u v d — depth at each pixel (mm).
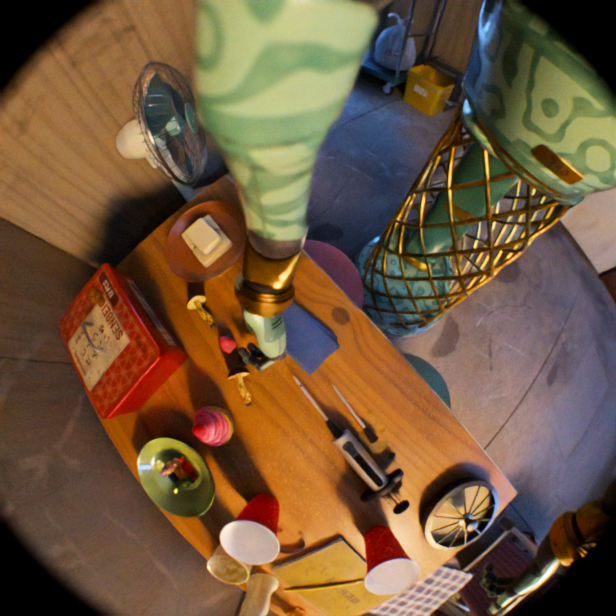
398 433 352
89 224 643
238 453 355
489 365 886
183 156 736
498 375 873
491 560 472
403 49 917
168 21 313
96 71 308
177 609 177
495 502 280
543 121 121
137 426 368
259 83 54
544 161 155
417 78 1052
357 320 397
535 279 961
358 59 55
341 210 1076
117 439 361
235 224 435
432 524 300
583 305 910
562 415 790
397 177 1114
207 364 391
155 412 374
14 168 312
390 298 641
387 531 291
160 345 319
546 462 743
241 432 363
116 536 224
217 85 56
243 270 238
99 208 634
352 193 1096
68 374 389
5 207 350
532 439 784
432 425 351
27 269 408
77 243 651
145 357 307
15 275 356
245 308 251
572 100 82
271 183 109
